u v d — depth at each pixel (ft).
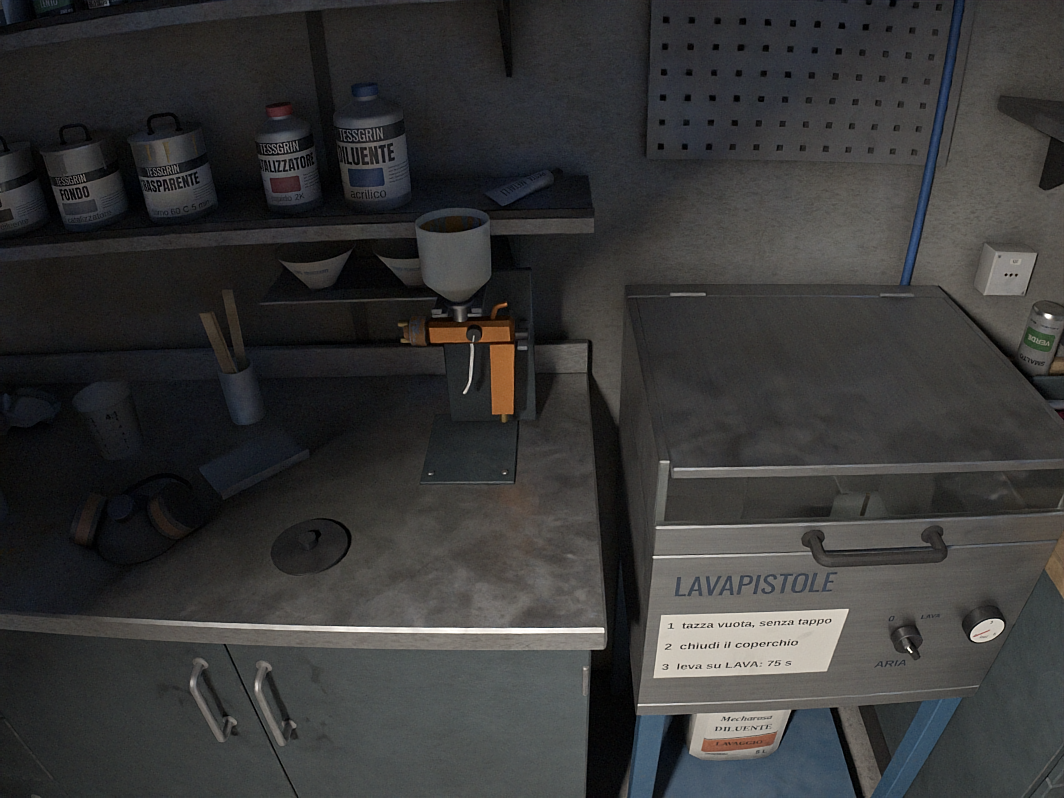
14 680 3.366
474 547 3.243
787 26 3.365
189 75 3.582
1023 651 3.504
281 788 3.806
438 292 3.258
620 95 3.635
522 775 3.634
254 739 3.526
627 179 3.882
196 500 3.350
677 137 3.697
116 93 3.622
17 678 3.353
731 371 3.328
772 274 4.167
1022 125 3.608
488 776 3.646
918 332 3.599
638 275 4.194
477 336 3.384
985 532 2.937
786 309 3.827
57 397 4.387
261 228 3.386
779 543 2.975
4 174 3.390
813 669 3.451
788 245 4.065
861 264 4.113
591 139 3.766
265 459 3.793
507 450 3.783
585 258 4.143
